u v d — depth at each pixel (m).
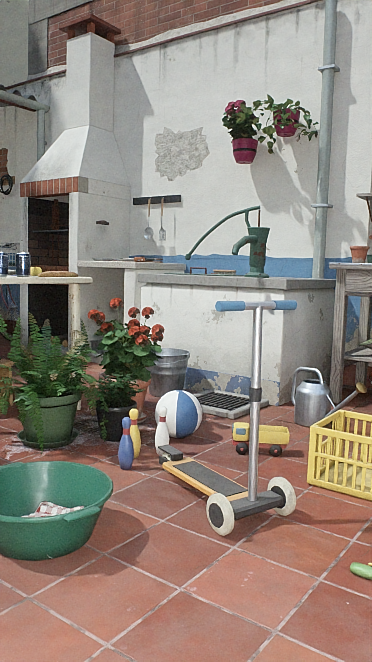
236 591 1.260
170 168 4.393
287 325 3.022
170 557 1.405
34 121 5.351
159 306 3.489
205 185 4.207
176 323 3.418
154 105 4.443
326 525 1.607
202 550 1.445
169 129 4.370
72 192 4.223
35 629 1.103
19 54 5.598
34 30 5.317
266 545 1.480
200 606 1.200
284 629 1.127
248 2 3.915
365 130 3.445
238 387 3.173
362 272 2.960
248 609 1.193
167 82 4.346
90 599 1.213
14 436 2.362
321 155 3.533
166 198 4.418
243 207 4.022
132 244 4.702
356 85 3.455
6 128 5.625
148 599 1.220
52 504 1.617
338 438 1.830
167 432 2.177
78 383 2.352
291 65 3.707
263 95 3.852
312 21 3.591
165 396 2.378
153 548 1.448
